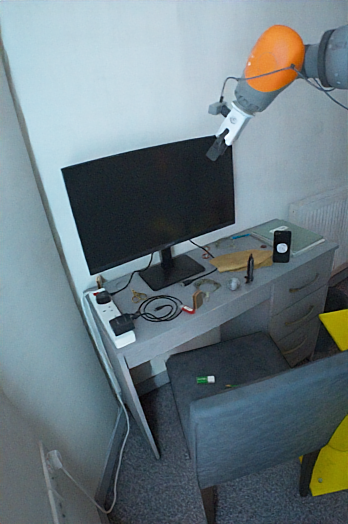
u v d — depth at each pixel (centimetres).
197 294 92.9
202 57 97.3
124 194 90.6
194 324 96.5
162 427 137.0
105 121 91.5
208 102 106.3
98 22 77.1
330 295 163.9
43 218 85.0
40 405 77.3
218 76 103.5
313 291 126.8
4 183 67.4
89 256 93.3
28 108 78.5
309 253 116.2
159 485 112.8
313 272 119.6
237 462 70.3
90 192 84.9
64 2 70.7
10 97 68.0
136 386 149.6
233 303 98.2
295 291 114.7
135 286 110.5
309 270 117.2
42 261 84.1
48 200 93.2
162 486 112.3
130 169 88.1
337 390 54.3
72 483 84.8
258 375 100.3
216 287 104.2
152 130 100.8
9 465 48.3
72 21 73.8
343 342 86.8
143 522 100.7
